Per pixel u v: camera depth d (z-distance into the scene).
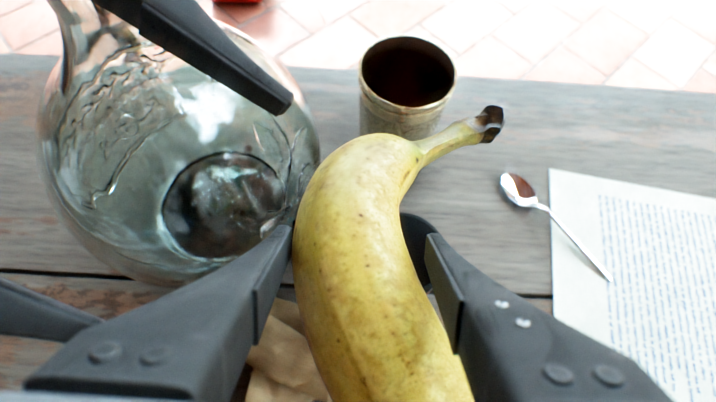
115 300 0.354
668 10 1.780
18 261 0.365
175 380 0.060
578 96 0.484
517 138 0.451
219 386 0.069
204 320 0.075
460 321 0.092
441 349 0.114
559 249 0.392
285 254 0.126
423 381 0.105
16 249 0.370
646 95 0.490
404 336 0.110
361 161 0.142
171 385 0.059
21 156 0.415
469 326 0.085
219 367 0.069
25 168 0.409
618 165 0.441
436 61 0.357
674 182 0.434
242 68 0.121
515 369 0.066
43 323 0.082
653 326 0.361
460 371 0.113
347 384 0.110
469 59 1.582
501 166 0.434
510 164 0.435
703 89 1.571
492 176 0.427
